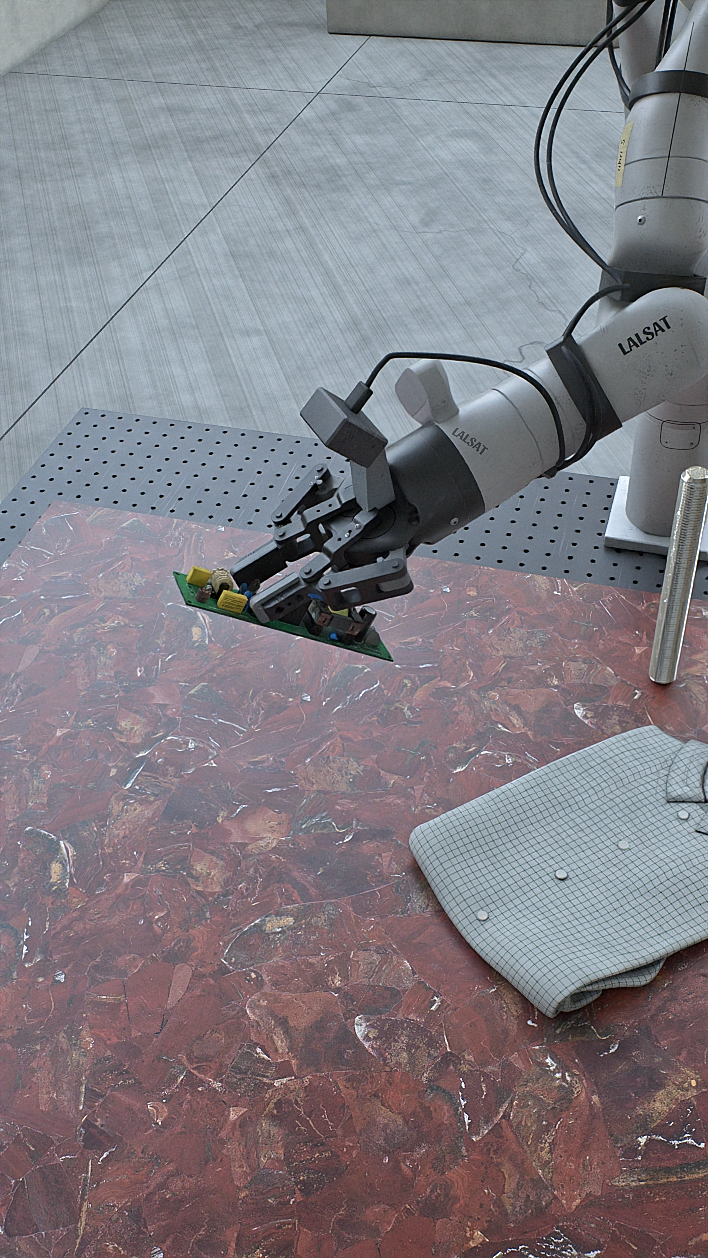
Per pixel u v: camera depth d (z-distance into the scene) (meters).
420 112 4.694
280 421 3.151
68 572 1.402
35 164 4.492
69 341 3.511
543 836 1.078
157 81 5.090
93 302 3.679
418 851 1.060
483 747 1.175
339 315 3.549
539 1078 0.927
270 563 0.856
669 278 0.844
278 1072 0.941
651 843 1.068
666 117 0.829
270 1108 0.920
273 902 1.056
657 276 0.842
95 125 4.753
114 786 1.161
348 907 1.048
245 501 1.489
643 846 1.066
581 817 1.094
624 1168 0.875
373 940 1.023
